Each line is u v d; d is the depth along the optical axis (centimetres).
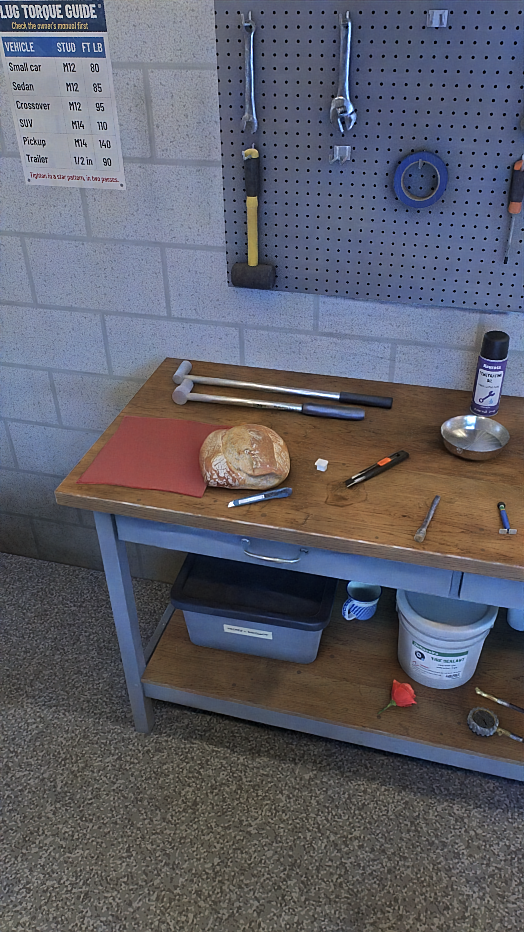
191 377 193.4
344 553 153.0
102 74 169.4
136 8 159.9
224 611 190.9
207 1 155.4
